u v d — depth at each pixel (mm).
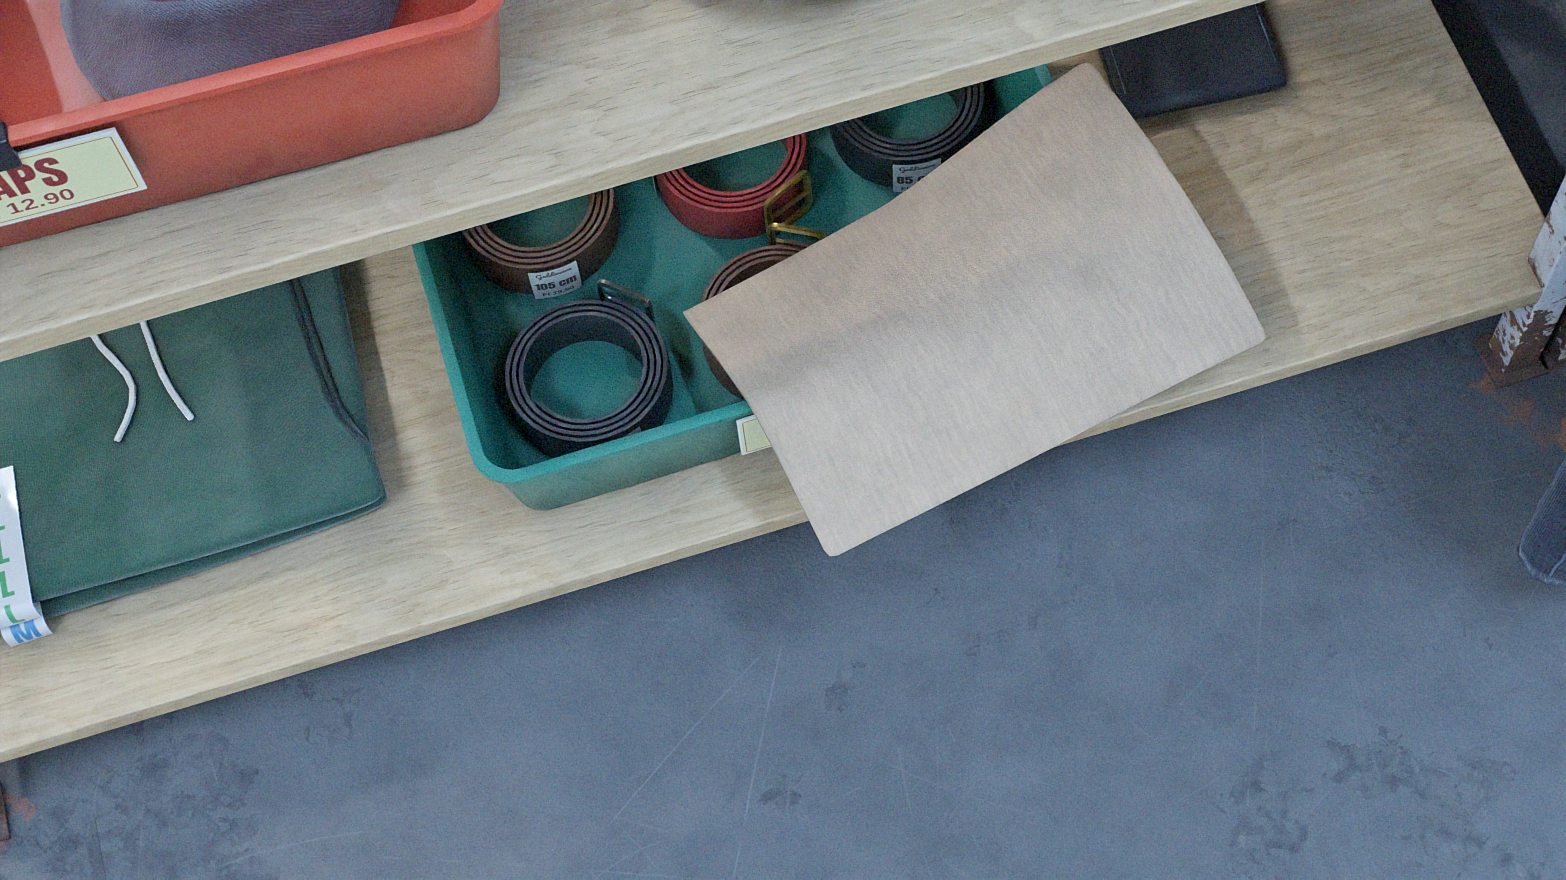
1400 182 1549
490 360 1521
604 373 1513
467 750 1539
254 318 1511
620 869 1500
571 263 1511
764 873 1494
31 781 1545
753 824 1508
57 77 1109
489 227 1565
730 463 1486
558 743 1538
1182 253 1431
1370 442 1601
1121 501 1592
